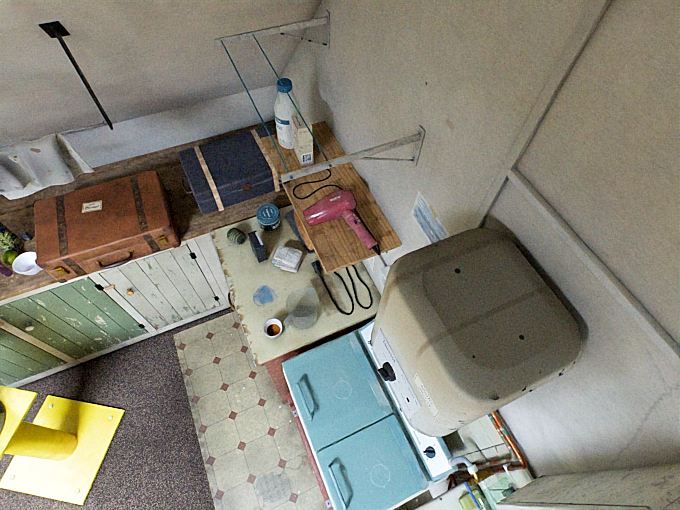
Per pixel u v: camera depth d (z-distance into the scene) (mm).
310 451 1807
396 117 999
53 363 2154
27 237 1709
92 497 1933
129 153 1991
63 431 1991
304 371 1429
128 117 1806
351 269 1683
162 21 1003
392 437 1323
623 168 502
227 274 1649
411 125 945
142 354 2313
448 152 843
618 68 466
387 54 936
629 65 454
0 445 1475
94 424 2095
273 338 1470
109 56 1112
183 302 2220
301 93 1693
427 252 692
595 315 625
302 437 1837
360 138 1262
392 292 673
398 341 729
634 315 544
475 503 1128
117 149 1946
